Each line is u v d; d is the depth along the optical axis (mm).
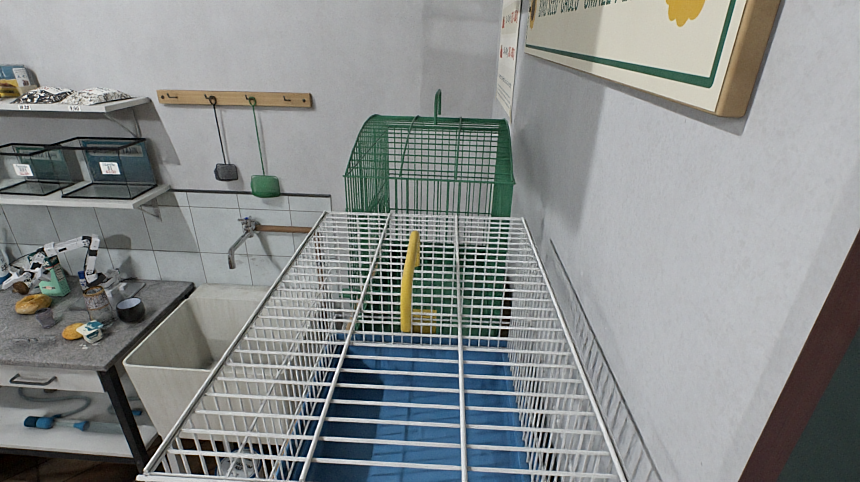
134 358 1459
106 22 1455
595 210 382
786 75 166
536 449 235
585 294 399
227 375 1382
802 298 154
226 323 1793
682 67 218
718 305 202
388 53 1438
